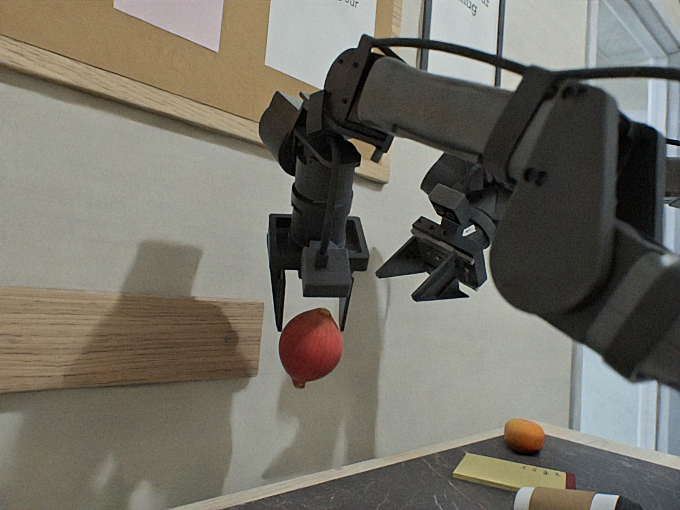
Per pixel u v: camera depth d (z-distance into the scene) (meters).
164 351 0.548
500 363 1.068
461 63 0.959
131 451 0.541
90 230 0.514
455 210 0.600
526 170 0.279
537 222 0.270
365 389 0.788
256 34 0.633
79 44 0.493
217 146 0.612
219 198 0.614
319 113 0.449
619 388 2.140
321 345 0.531
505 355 1.082
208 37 0.587
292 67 0.671
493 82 1.038
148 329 0.536
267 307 0.662
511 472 0.694
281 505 0.547
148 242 0.554
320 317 0.542
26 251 0.475
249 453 0.643
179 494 0.578
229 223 0.623
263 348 0.658
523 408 1.137
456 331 0.957
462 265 0.643
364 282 0.787
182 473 0.581
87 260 0.512
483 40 1.012
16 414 0.469
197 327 0.574
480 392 1.014
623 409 2.120
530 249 0.271
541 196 0.270
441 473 0.689
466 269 0.645
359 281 0.779
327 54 0.714
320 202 0.482
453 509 0.573
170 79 0.556
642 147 0.312
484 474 0.677
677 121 1.986
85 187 0.510
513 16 1.108
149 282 0.555
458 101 0.340
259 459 0.653
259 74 0.636
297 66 0.677
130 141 0.541
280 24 0.658
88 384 0.495
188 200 0.587
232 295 0.626
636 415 2.084
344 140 0.476
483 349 1.022
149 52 0.540
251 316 0.624
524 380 1.140
